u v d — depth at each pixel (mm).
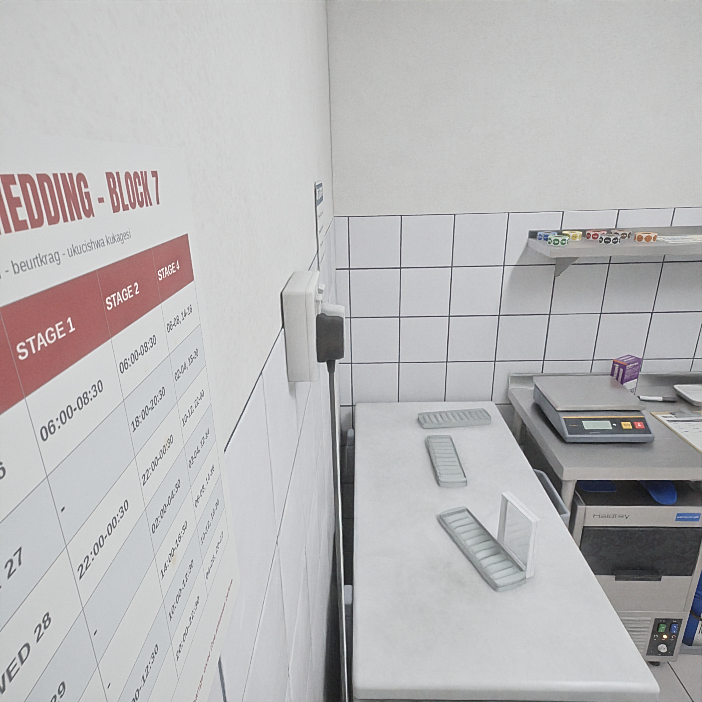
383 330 2024
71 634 155
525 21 1640
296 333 599
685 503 1606
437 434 1840
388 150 1783
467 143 1771
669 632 1779
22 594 133
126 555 190
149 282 213
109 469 178
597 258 1907
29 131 145
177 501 242
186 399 256
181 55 270
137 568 199
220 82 346
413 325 2014
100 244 174
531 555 1180
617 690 961
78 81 171
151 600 212
